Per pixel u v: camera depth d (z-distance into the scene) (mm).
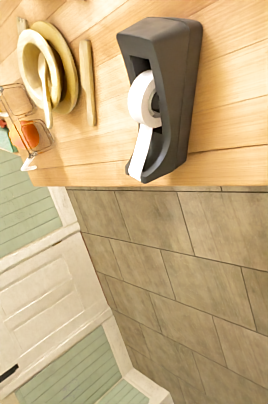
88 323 3101
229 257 1751
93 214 2697
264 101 310
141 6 369
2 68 687
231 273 1788
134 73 345
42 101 543
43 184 781
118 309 3111
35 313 2806
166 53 308
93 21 434
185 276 2109
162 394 3008
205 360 2342
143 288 2583
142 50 312
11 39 611
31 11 528
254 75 307
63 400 2975
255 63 302
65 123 592
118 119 477
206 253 1872
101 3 411
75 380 3038
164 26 308
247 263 1675
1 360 2644
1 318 2627
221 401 2407
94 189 2516
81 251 3029
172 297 2324
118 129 487
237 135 345
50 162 704
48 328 2874
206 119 365
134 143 472
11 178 2616
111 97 469
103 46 439
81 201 2761
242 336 1938
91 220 2769
